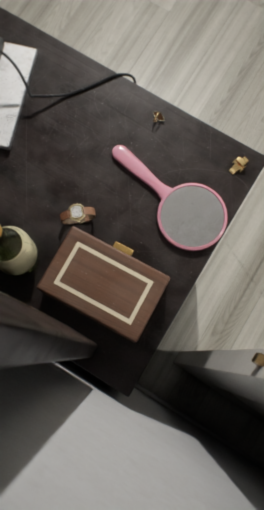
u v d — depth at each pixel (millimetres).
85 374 909
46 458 271
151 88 1751
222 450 1196
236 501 539
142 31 1795
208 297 1605
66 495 234
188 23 1802
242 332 1584
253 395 826
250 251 1636
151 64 1769
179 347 1573
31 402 388
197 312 1595
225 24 1802
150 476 391
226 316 1593
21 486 211
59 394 507
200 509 386
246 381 689
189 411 1535
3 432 270
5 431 273
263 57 1776
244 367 658
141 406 982
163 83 1755
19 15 1805
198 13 1810
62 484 246
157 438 649
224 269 1624
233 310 1597
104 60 1772
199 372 1179
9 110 851
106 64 1769
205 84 1755
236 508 494
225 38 1791
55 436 330
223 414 1534
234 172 842
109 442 423
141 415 810
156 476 406
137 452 459
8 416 307
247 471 1040
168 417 1151
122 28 1797
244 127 1723
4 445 250
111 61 1771
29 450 266
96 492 266
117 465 358
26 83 831
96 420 491
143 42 1786
